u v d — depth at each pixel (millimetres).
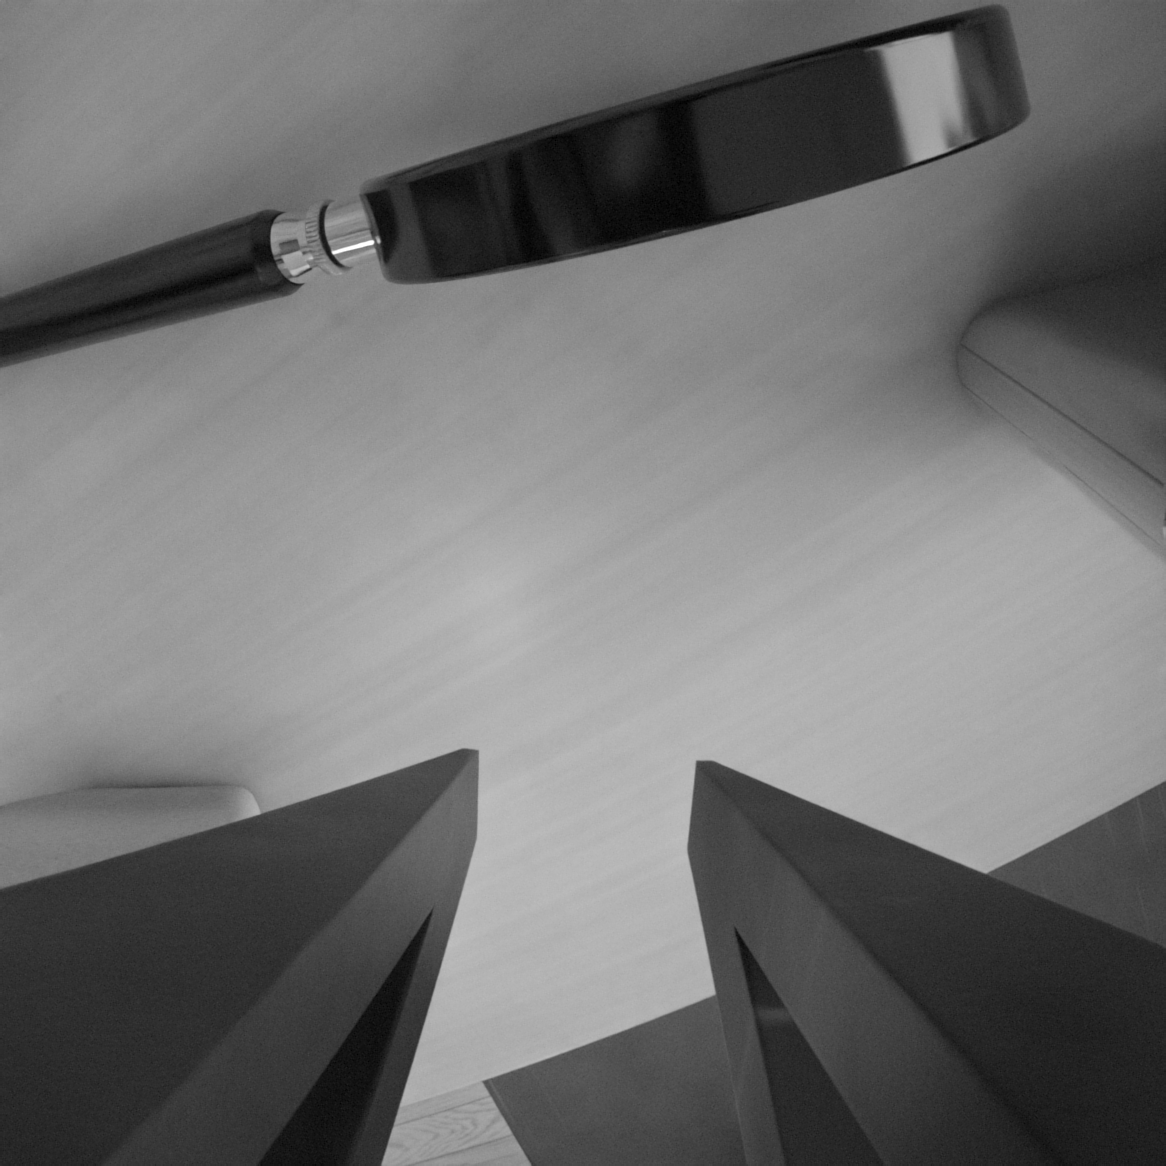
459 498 216
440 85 198
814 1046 54
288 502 227
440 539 220
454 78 197
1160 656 183
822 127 100
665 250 194
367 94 202
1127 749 189
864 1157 56
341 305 213
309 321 216
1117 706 188
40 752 263
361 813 73
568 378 205
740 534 202
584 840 227
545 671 220
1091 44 164
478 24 193
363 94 202
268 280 179
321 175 208
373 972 63
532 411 208
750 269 190
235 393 224
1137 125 165
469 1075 253
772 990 68
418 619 225
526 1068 448
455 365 210
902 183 179
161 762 253
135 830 211
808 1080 62
